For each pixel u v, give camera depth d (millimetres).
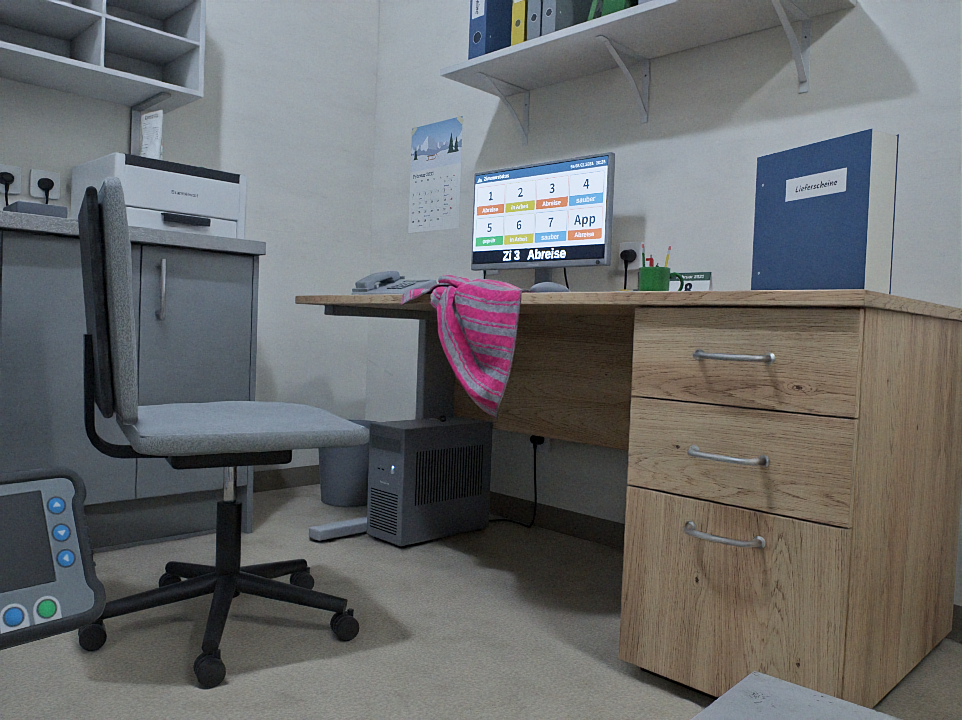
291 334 2990
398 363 3103
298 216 2984
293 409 1670
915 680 1472
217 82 2720
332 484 2735
